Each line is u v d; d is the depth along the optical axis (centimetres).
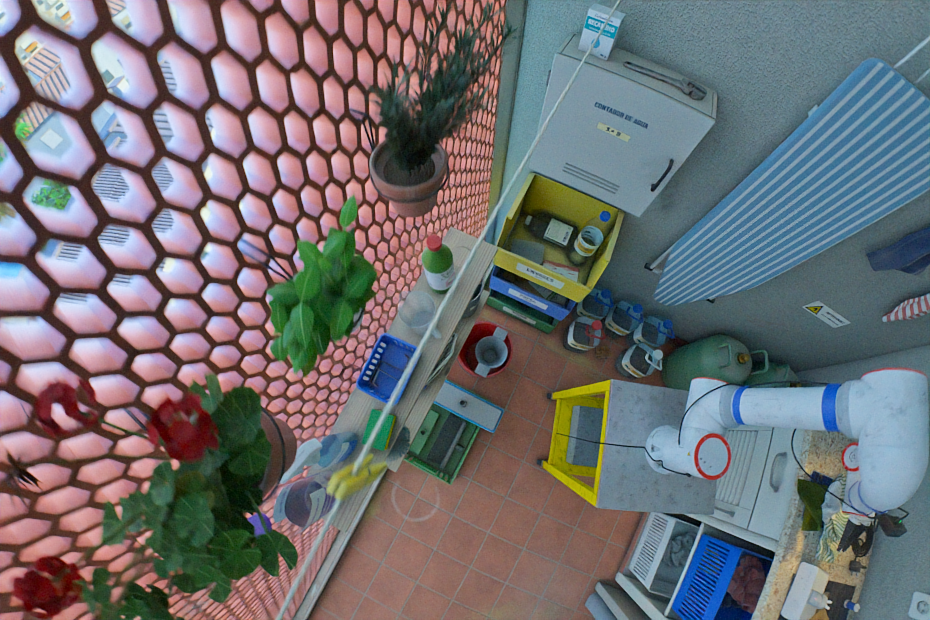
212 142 21.8
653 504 80.0
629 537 143.3
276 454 31.1
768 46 45.5
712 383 72.2
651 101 60.5
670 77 59.0
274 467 30.4
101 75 12.0
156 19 13.4
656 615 97.4
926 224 47.8
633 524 145.5
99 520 21.3
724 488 103.7
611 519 146.8
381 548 141.5
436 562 139.9
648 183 80.8
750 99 56.8
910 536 51.9
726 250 91.1
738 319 128.4
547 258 133.9
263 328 38.7
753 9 41.5
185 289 26.1
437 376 116.7
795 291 95.5
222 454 23.7
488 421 145.8
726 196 77.0
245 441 18.9
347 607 130.2
